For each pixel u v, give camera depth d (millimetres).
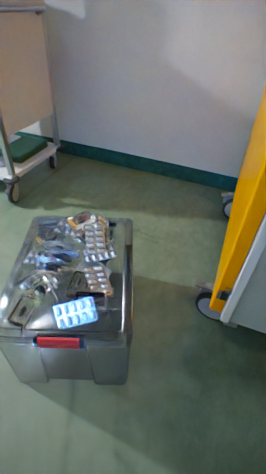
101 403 769
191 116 1470
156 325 965
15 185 1430
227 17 1162
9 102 1218
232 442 707
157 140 1624
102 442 699
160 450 690
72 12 1378
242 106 1347
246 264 623
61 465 658
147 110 1540
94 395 785
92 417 742
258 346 916
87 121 1722
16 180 1367
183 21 1230
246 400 787
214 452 690
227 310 738
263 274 632
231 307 725
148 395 791
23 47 1201
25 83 1274
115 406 765
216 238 1325
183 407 769
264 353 898
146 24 1291
